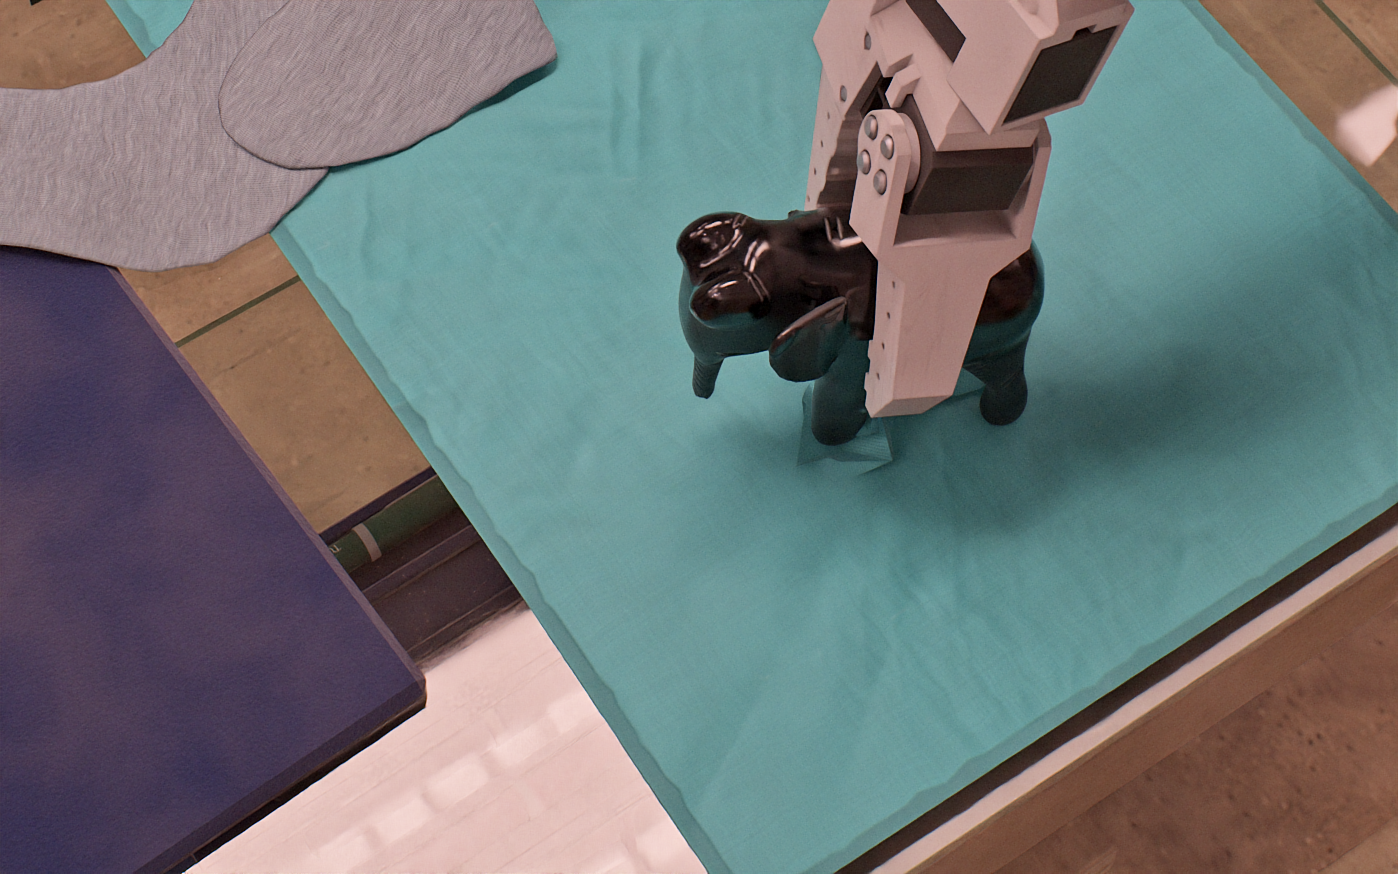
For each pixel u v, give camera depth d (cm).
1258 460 90.3
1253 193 95.2
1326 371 91.9
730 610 87.6
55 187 94.0
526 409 91.0
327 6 97.7
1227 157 95.9
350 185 95.2
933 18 80.1
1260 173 95.6
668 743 85.5
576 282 93.4
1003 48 77.6
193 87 96.8
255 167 95.2
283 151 95.3
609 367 91.8
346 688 85.5
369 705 85.3
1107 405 91.2
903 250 81.4
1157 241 94.3
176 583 87.2
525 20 97.3
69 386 90.6
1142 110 96.8
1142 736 87.8
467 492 89.6
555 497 89.5
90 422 89.9
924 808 84.5
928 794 84.7
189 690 85.5
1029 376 91.7
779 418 90.9
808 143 96.1
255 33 97.7
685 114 96.6
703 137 96.2
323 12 97.7
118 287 92.4
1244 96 97.1
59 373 90.8
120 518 88.3
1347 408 91.2
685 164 95.7
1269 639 88.3
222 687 85.5
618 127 96.4
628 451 90.3
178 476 89.0
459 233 94.3
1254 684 91.9
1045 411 91.1
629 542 88.8
